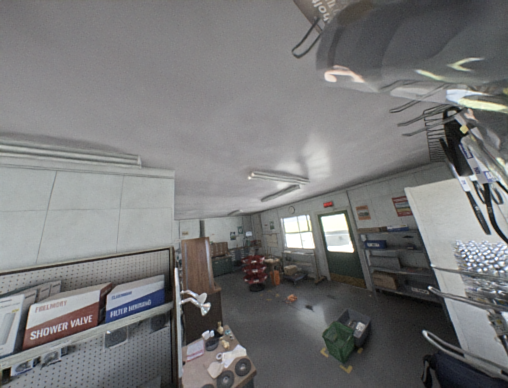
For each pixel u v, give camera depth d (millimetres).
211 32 438
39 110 592
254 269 3931
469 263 522
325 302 2811
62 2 332
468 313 823
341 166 1896
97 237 953
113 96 592
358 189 3225
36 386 649
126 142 893
